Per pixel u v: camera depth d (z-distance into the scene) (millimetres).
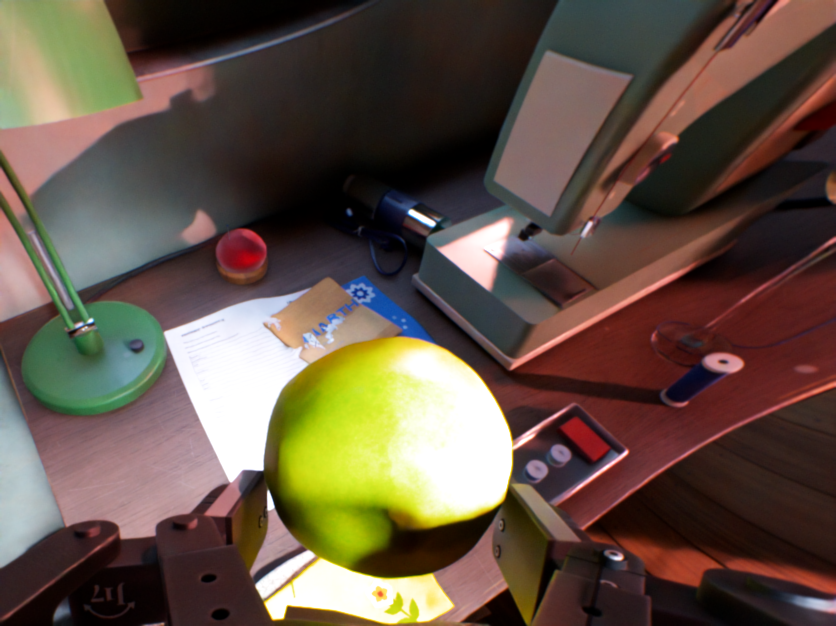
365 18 573
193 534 92
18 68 134
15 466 799
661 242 543
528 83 408
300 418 111
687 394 500
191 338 574
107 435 504
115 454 491
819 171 567
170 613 60
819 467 1331
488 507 108
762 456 1349
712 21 346
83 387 513
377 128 682
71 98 143
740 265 625
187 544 88
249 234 606
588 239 552
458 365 114
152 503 462
